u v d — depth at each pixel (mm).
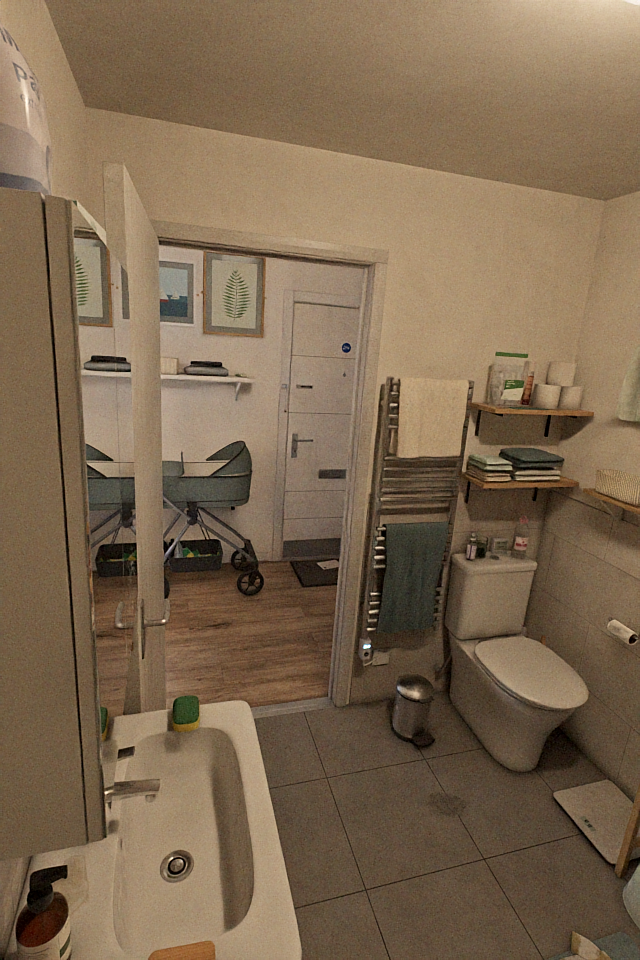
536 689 1994
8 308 421
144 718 1204
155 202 1704
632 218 2038
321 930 1536
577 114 1413
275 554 4037
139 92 1463
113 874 859
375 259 1948
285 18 1078
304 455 3900
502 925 1583
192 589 3522
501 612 2380
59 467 465
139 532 1212
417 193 1937
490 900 1652
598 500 2215
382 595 2262
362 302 2039
